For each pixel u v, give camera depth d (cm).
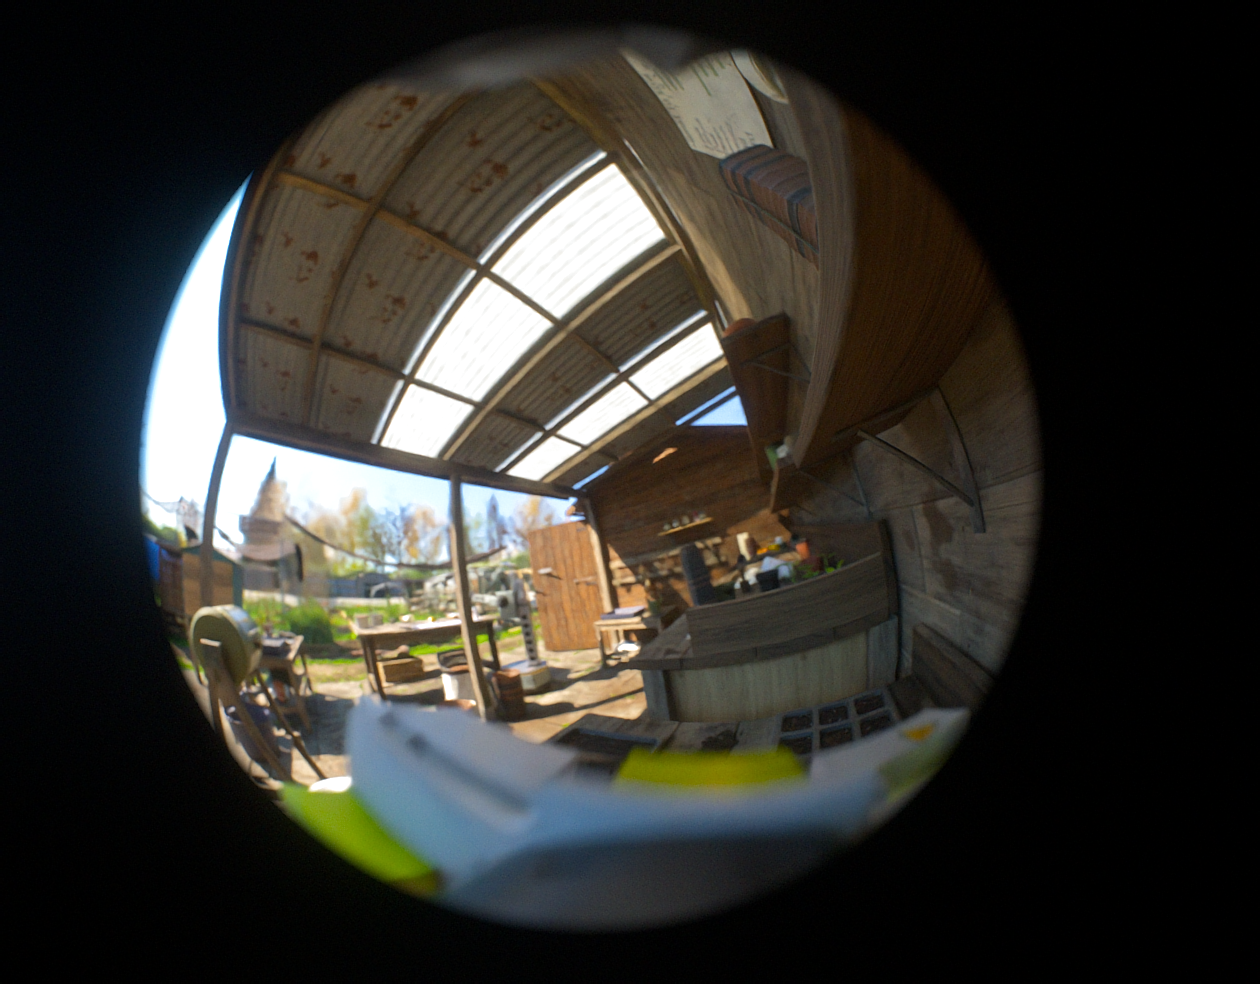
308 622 256.0
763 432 114.3
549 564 398.5
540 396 205.1
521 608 248.6
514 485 268.4
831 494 69.4
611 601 325.2
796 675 37.7
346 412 140.2
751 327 52.8
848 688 28.9
